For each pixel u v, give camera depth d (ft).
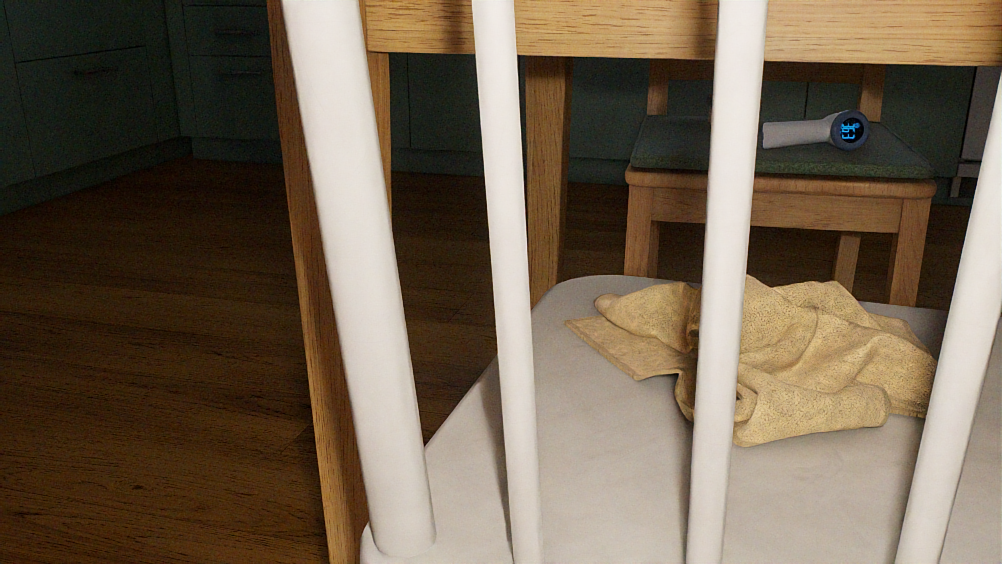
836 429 1.598
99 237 8.016
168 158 11.117
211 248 7.695
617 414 1.694
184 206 9.044
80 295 6.603
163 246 7.753
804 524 1.359
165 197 9.397
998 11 1.706
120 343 5.760
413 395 1.205
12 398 5.031
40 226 8.361
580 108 9.479
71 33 9.071
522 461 1.151
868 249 7.617
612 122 9.435
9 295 6.607
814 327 1.750
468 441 1.599
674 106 9.206
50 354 5.600
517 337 1.068
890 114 8.670
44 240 7.933
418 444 1.231
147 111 10.323
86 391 5.111
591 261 7.329
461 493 1.442
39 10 8.641
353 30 0.973
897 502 1.414
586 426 1.650
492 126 0.952
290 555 3.684
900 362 1.709
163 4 10.425
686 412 1.635
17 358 5.545
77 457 4.423
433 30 2.020
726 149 0.879
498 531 1.345
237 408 4.910
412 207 8.982
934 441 0.946
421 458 1.244
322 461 2.452
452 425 1.655
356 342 1.127
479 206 9.012
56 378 5.274
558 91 4.343
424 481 1.261
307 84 0.984
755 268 7.149
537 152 4.480
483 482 1.472
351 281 1.088
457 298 6.523
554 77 4.324
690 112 9.182
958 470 0.953
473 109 9.807
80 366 5.431
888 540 1.321
